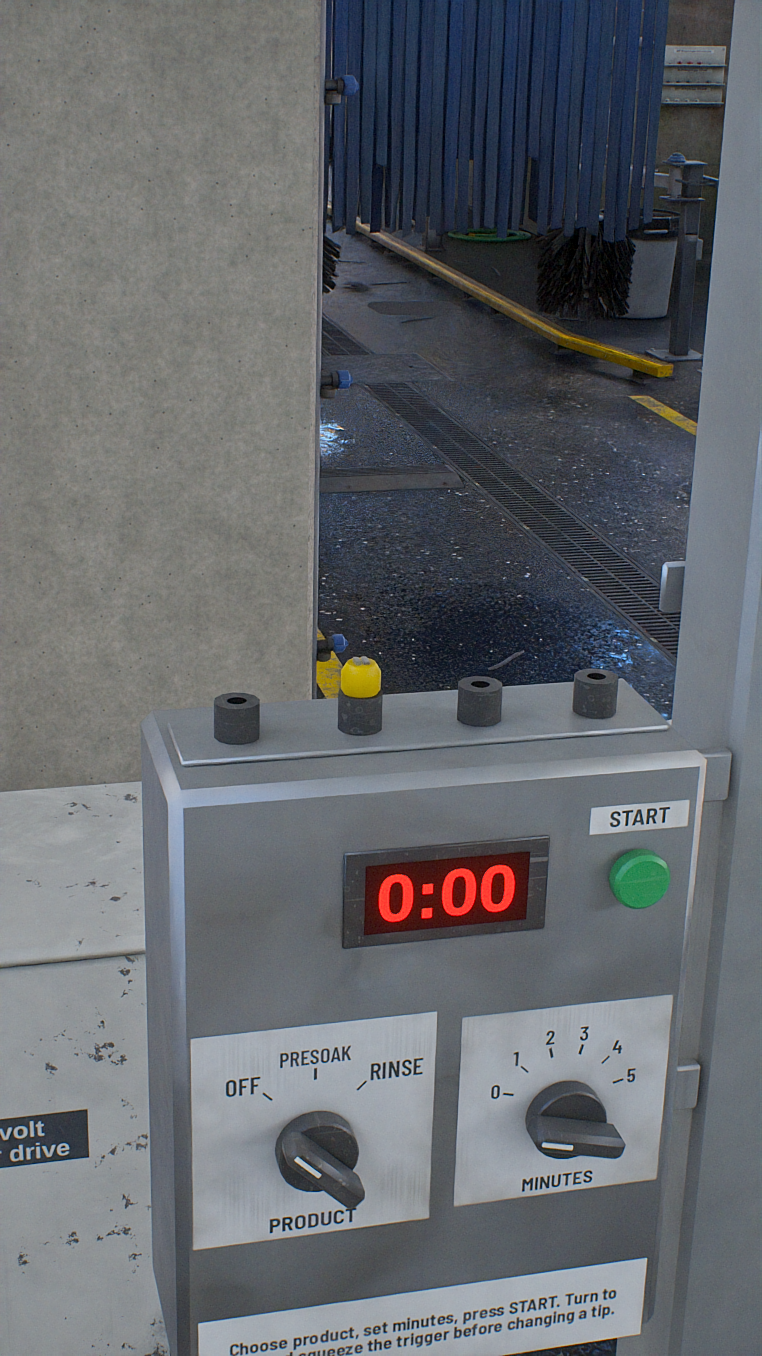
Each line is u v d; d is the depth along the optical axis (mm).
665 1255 1163
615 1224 971
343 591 5899
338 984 878
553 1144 902
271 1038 879
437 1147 926
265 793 836
